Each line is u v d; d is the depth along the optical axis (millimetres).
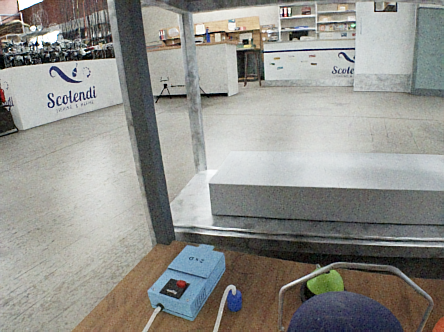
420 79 3780
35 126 3506
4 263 849
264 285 516
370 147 1717
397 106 3034
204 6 881
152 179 595
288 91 4845
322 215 717
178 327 439
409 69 4012
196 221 770
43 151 2213
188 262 527
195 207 846
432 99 3481
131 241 953
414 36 3766
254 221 750
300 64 5518
